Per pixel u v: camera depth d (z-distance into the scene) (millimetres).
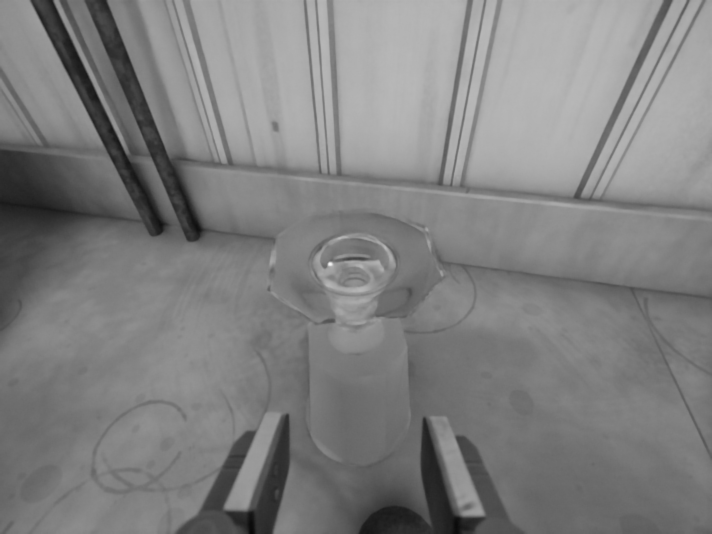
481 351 296
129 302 344
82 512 216
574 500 216
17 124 414
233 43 297
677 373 278
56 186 436
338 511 214
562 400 263
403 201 339
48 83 367
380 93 300
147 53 323
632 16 233
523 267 358
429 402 264
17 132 422
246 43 298
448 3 250
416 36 267
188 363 292
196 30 299
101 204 439
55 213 462
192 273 373
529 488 221
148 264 385
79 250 405
